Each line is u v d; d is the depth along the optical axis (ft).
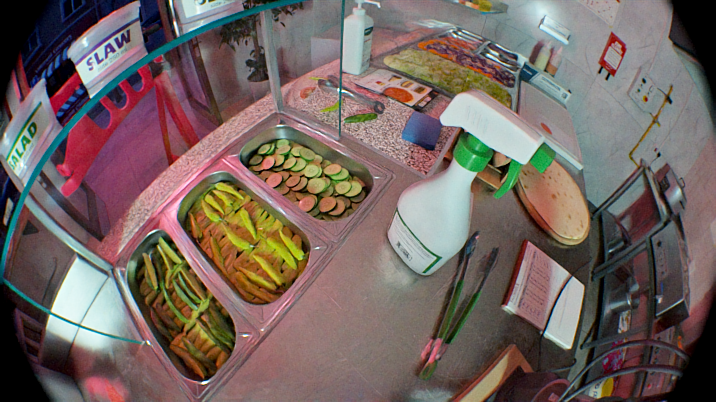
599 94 3.219
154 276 0.989
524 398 0.523
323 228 1.228
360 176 1.586
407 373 0.838
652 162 2.578
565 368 0.727
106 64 0.307
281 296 1.009
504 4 2.426
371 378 0.822
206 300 1.015
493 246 1.228
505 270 1.141
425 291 1.071
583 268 1.132
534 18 3.264
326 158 1.684
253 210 1.368
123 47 0.334
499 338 0.918
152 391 0.557
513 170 0.501
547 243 1.250
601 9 1.683
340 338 0.923
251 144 1.618
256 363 0.809
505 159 1.302
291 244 1.227
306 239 1.231
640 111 2.345
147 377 0.598
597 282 3.845
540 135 0.412
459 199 0.710
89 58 0.235
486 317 0.989
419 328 0.964
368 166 1.502
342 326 0.956
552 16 2.887
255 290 1.066
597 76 2.981
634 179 3.195
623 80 2.381
